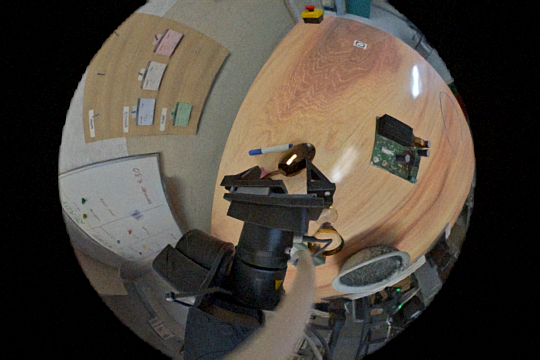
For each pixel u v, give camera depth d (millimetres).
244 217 79
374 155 126
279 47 159
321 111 174
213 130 481
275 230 69
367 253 101
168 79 127
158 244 388
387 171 110
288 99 205
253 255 57
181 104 238
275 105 227
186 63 131
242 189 99
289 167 129
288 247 65
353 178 163
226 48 176
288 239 69
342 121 154
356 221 164
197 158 499
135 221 192
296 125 212
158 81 100
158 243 388
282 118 226
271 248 60
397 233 79
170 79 134
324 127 180
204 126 419
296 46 134
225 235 543
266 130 256
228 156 358
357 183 159
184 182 494
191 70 169
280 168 136
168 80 130
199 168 552
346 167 170
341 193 183
